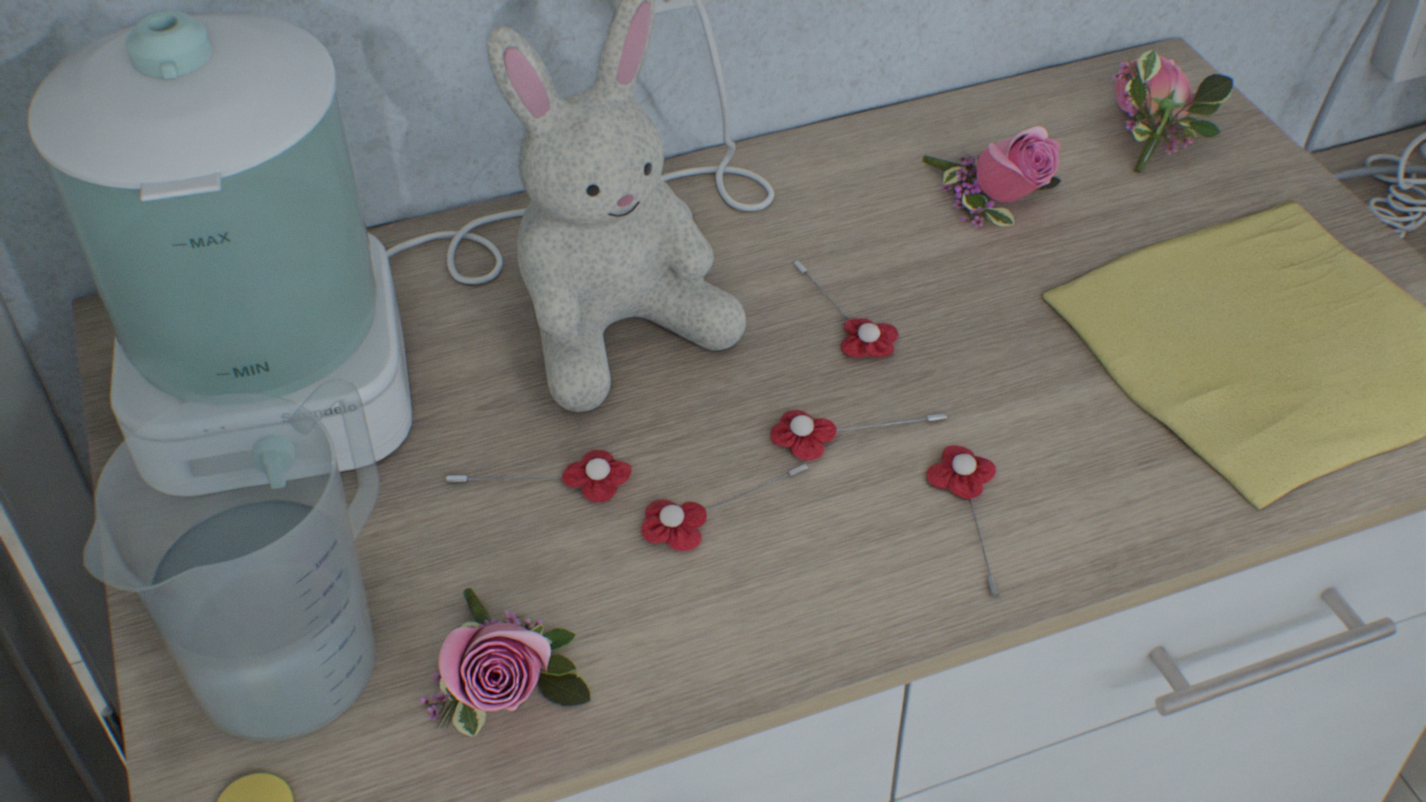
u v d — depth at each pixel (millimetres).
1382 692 1133
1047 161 1087
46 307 1081
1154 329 1023
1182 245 1084
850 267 1080
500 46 868
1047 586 880
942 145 1180
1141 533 906
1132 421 970
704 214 1125
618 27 907
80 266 1068
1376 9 1296
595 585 886
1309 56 1368
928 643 853
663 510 907
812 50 1167
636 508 927
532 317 1049
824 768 908
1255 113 1202
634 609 874
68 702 1268
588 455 951
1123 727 1016
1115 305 1041
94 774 1291
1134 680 975
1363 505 918
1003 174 1087
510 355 1023
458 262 1092
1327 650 951
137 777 803
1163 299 1043
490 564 898
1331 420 961
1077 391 990
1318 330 1020
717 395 993
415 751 811
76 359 1119
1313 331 1019
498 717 825
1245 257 1073
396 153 1098
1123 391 989
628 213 939
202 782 800
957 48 1217
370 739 816
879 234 1105
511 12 1054
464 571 895
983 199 1119
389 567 898
